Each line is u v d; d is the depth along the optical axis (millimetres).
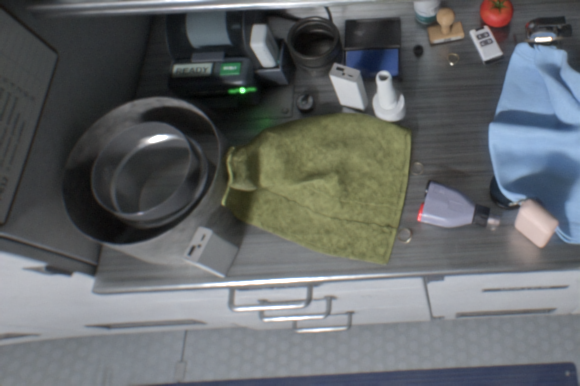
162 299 982
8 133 665
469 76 976
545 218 764
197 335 1617
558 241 843
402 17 1037
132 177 862
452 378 1550
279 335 1612
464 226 855
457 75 977
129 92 961
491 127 895
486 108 946
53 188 759
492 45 988
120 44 940
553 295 1182
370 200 872
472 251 838
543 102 933
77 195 790
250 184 826
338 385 1548
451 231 852
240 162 802
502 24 995
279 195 878
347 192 866
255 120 945
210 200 764
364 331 1612
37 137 733
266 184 853
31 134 701
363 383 1549
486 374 1553
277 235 855
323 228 854
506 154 895
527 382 1541
